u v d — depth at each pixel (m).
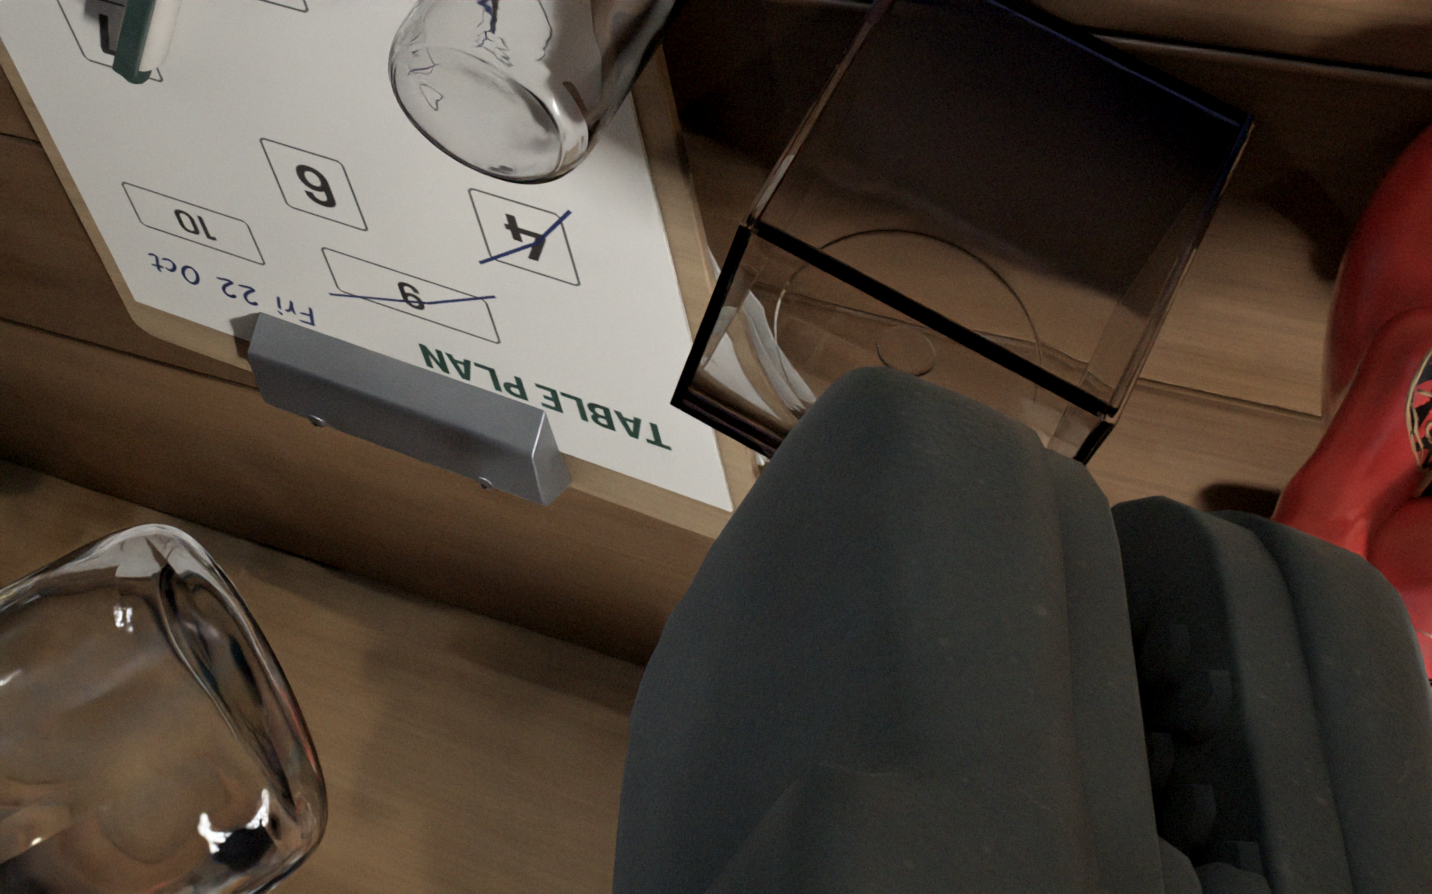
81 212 0.745
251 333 0.745
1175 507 0.106
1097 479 0.597
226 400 0.833
